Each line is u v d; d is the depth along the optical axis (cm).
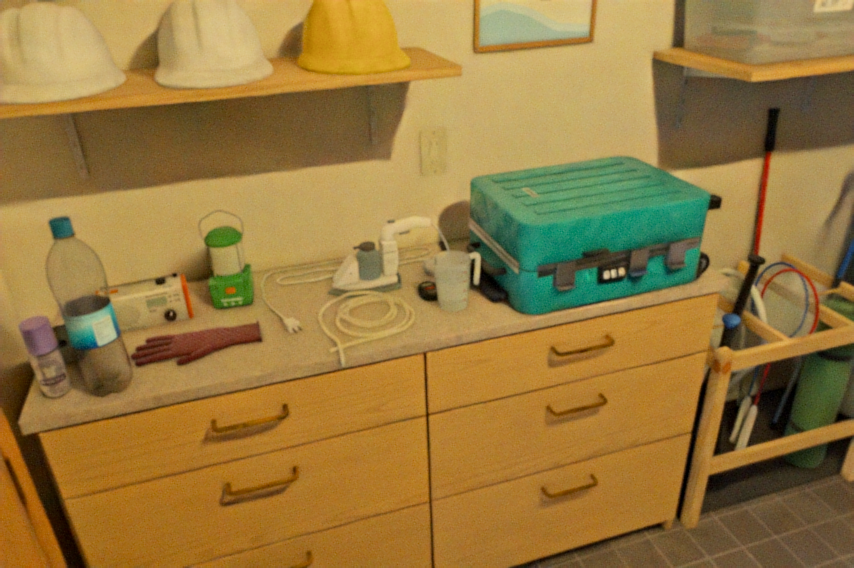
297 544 151.7
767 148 198.2
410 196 172.5
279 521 147.0
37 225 148.0
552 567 187.1
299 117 155.0
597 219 136.9
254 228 163.5
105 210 151.0
